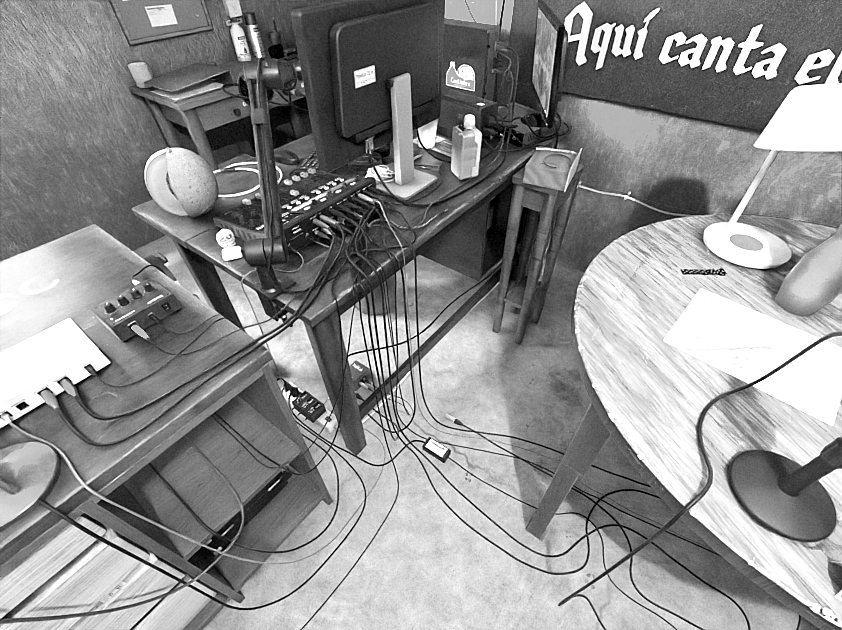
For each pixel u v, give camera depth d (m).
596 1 1.434
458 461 1.420
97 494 0.618
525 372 1.688
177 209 1.107
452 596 1.143
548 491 1.032
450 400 1.595
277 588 1.159
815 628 1.087
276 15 2.372
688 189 1.622
